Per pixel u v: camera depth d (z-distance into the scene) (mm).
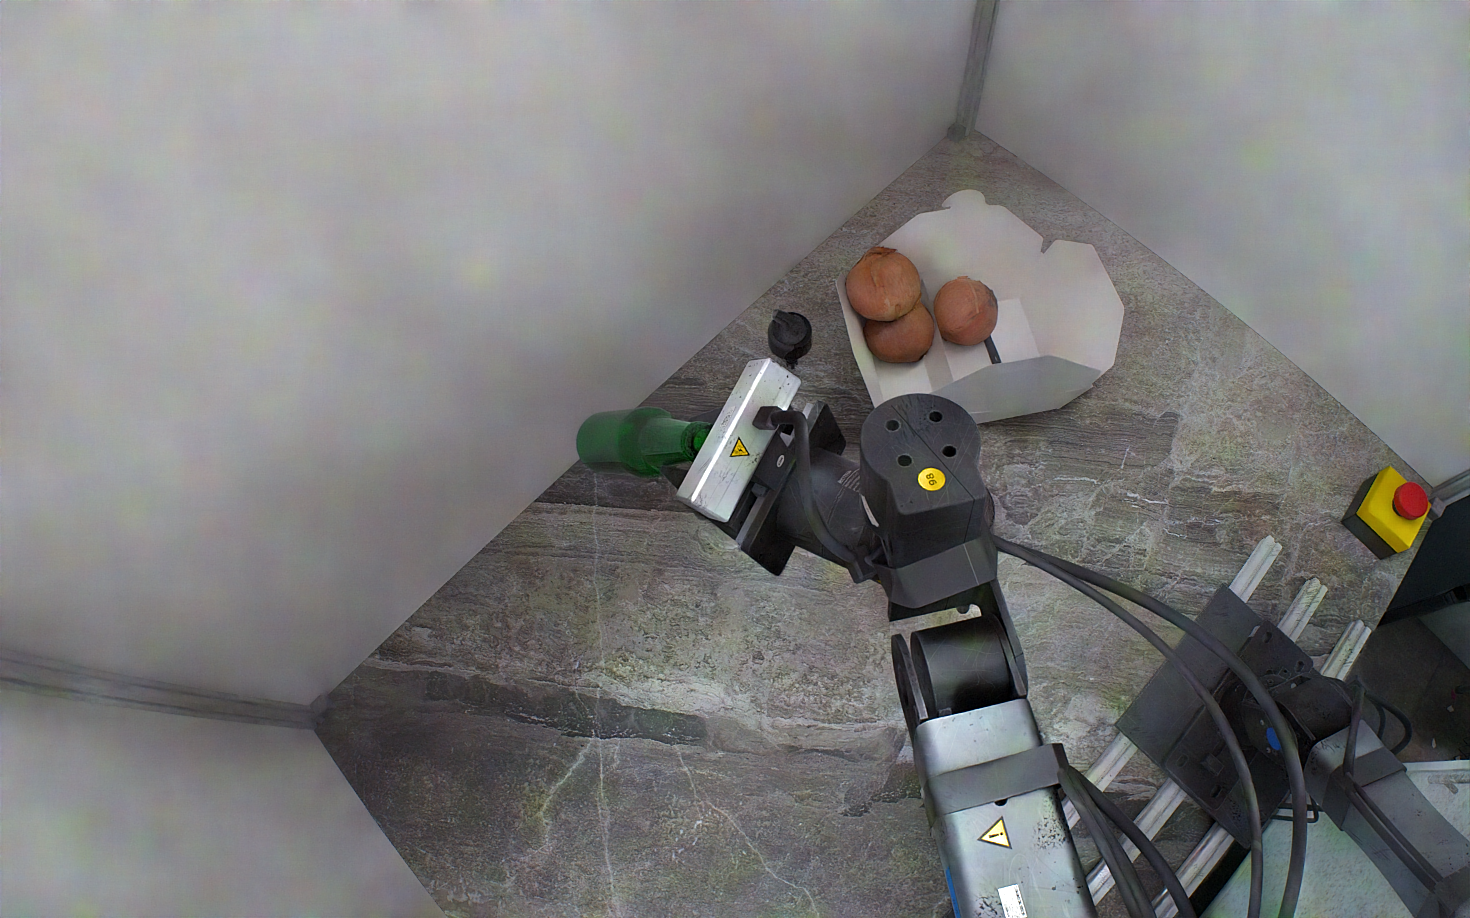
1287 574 727
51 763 409
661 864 705
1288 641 669
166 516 475
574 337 706
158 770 508
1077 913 293
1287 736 310
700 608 795
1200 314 849
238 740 643
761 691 757
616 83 523
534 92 478
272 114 357
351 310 491
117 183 315
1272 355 818
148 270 358
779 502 468
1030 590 761
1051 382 720
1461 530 957
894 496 366
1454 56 438
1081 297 756
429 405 619
